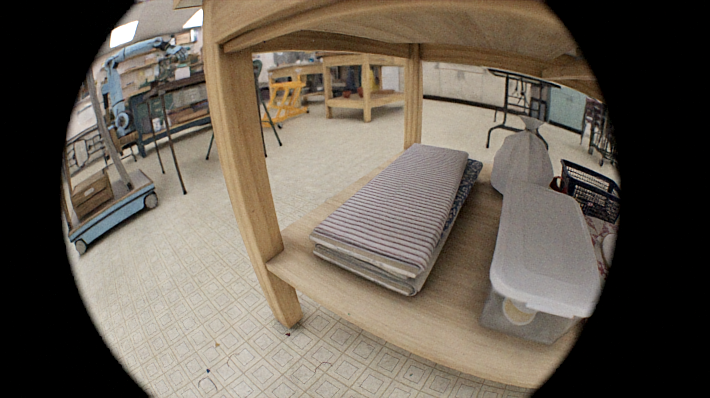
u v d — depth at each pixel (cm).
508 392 30.5
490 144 192.6
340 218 43.1
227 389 39.0
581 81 42.2
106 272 67.2
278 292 49.9
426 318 31.7
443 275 39.0
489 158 161.1
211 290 69.0
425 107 371.9
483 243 44.9
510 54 58.0
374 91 330.4
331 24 31.6
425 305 33.9
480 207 57.0
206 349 48.8
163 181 158.0
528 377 17.2
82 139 254.0
